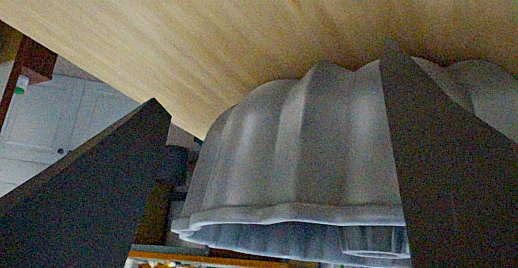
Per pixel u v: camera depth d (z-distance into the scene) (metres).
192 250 2.664
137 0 0.199
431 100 0.065
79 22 0.222
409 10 0.185
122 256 0.119
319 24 0.201
